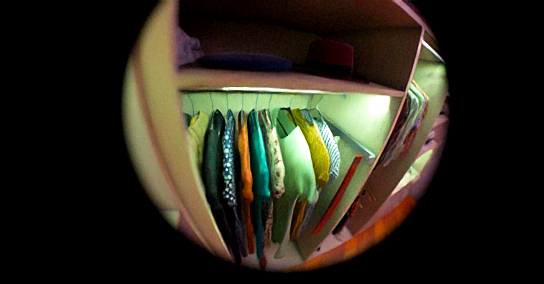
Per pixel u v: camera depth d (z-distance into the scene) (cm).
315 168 53.4
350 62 40.2
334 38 71.5
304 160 42.8
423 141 75.0
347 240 121.9
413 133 76.1
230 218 73.1
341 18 45.2
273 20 62.7
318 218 84.8
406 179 114.1
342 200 64.6
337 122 71.3
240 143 44.1
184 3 40.2
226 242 65.6
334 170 49.6
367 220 111.5
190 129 40.2
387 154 77.3
